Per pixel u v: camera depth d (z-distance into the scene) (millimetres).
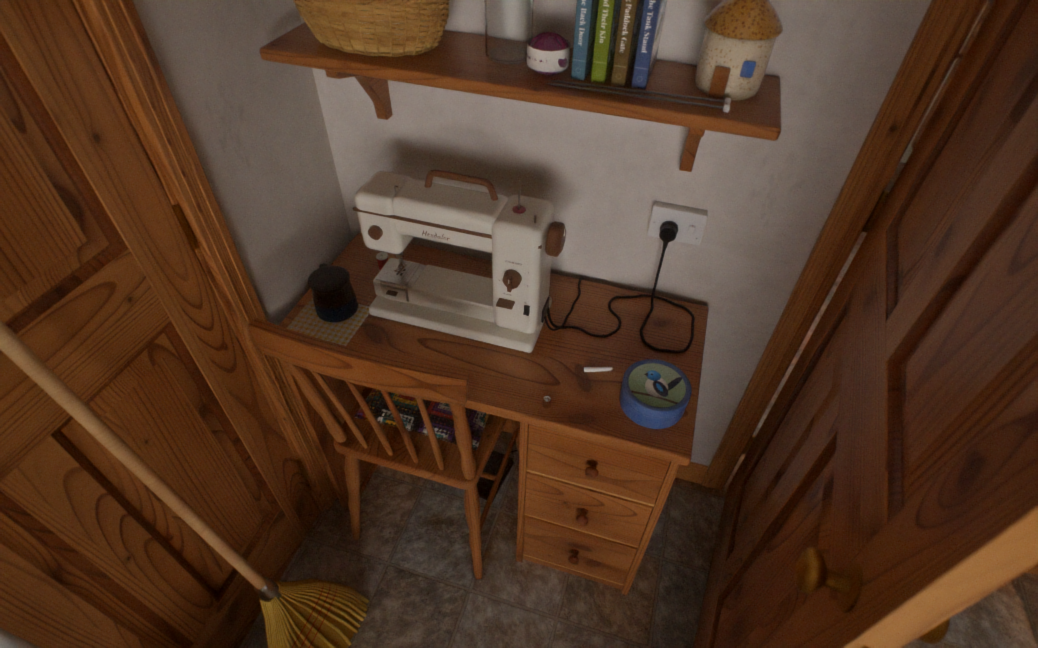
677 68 1003
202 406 1173
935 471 578
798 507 987
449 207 1078
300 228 1338
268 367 1310
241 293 1167
